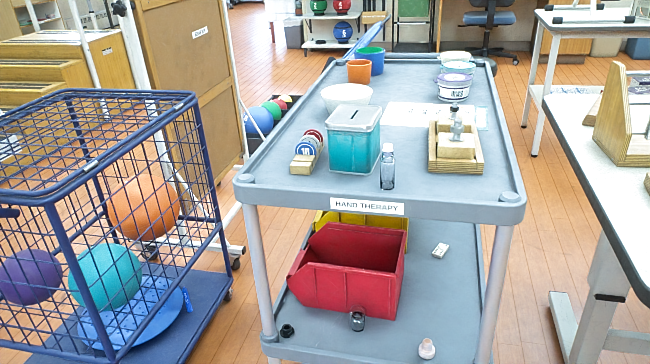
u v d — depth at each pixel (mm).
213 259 1959
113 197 1383
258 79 4379
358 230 1033
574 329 1450
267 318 866
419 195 679
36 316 1712
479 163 716
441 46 4962
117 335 1372
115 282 1130
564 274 1760
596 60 4334
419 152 808
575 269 1782
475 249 1131
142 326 1143
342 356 853
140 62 1496
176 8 1683
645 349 1231
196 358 1501
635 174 917
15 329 1659
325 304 970
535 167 2531
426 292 1008
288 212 2258
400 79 1203
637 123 1139
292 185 727
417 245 1158
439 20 4309
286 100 3330
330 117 737
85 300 961
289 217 2217
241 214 2265
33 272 1177
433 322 930
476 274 1050
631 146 1002
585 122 1141
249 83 4276
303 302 985
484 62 1261
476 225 1200
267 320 868
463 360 846
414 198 650
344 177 741
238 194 722
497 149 802
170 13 1648
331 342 899
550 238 1962
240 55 5308
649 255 699
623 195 851
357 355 854
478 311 950
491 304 723
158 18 1581
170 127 1686
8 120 1254
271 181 743
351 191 677
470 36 4848
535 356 1437
